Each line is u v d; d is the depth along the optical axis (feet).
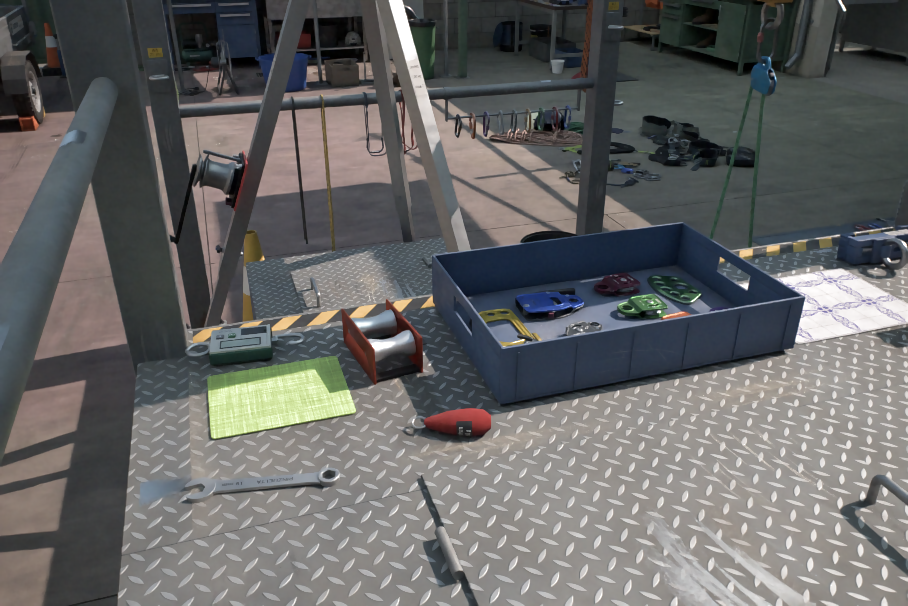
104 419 9.374
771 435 3.966
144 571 3.187
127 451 8.818
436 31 34.008
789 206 16.108
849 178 17.790
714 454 3.828
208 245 14.292
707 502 3.517
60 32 3.772
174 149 9.823
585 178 12.068
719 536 3.326
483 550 3.254
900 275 5.767
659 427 4.028
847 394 4.348
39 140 20.821
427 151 7.293
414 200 16.467
